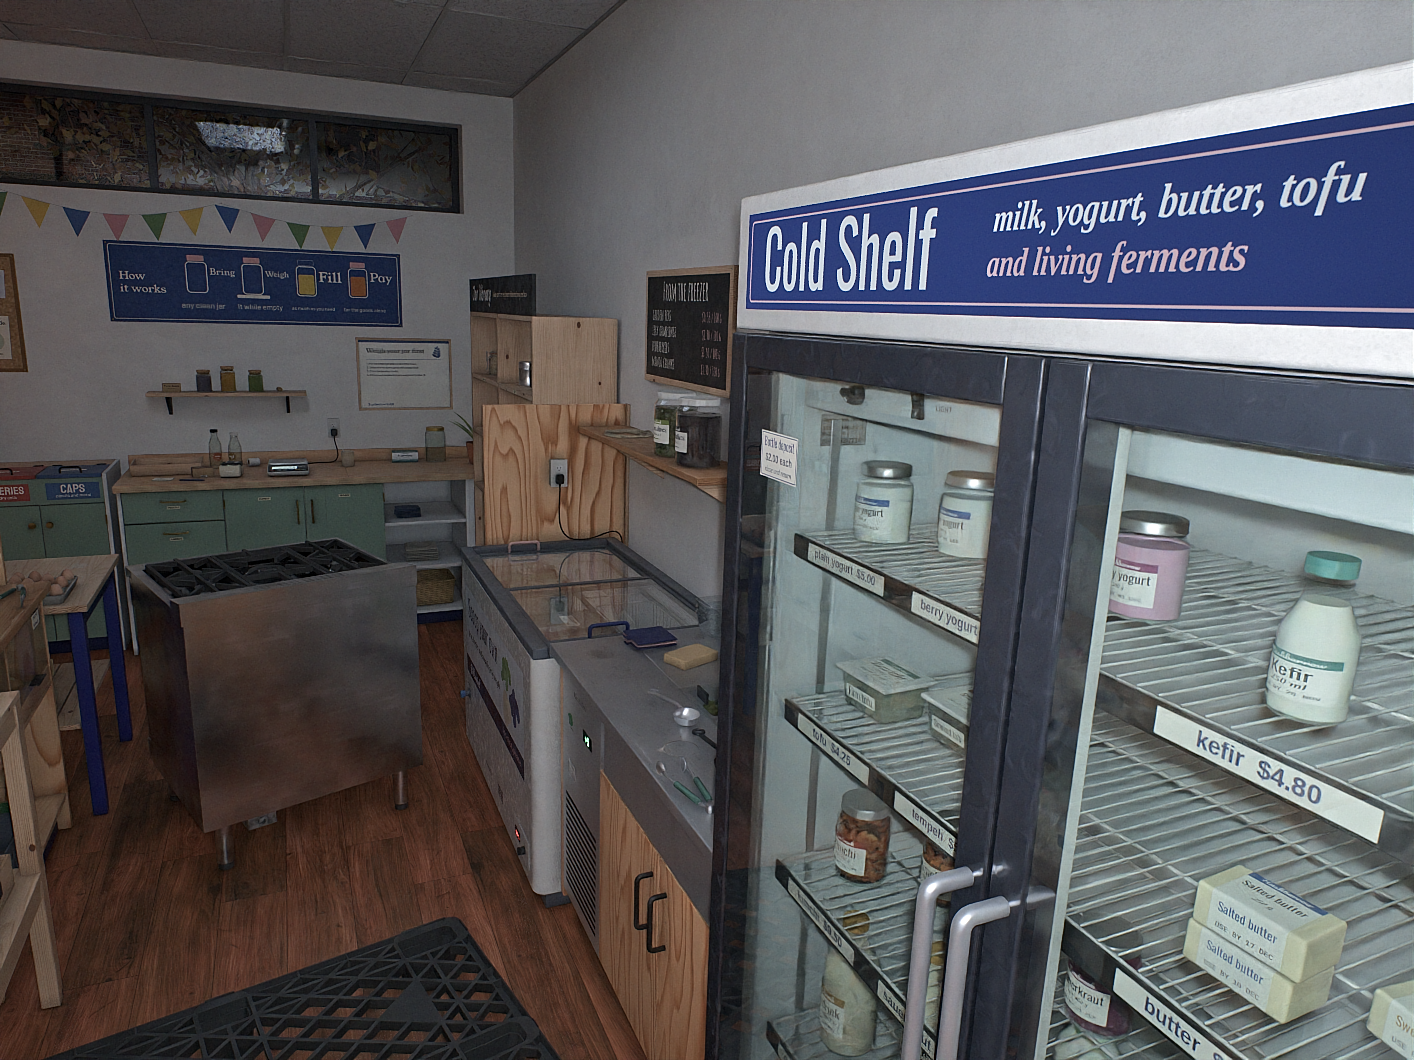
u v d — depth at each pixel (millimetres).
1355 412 563
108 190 4878
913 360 960
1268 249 612
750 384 1310
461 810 3515
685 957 1931
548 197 4978
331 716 3212
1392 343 547
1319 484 627
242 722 3010
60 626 4816
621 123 3874
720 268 3046
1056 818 853
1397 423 542
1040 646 819
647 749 2078
